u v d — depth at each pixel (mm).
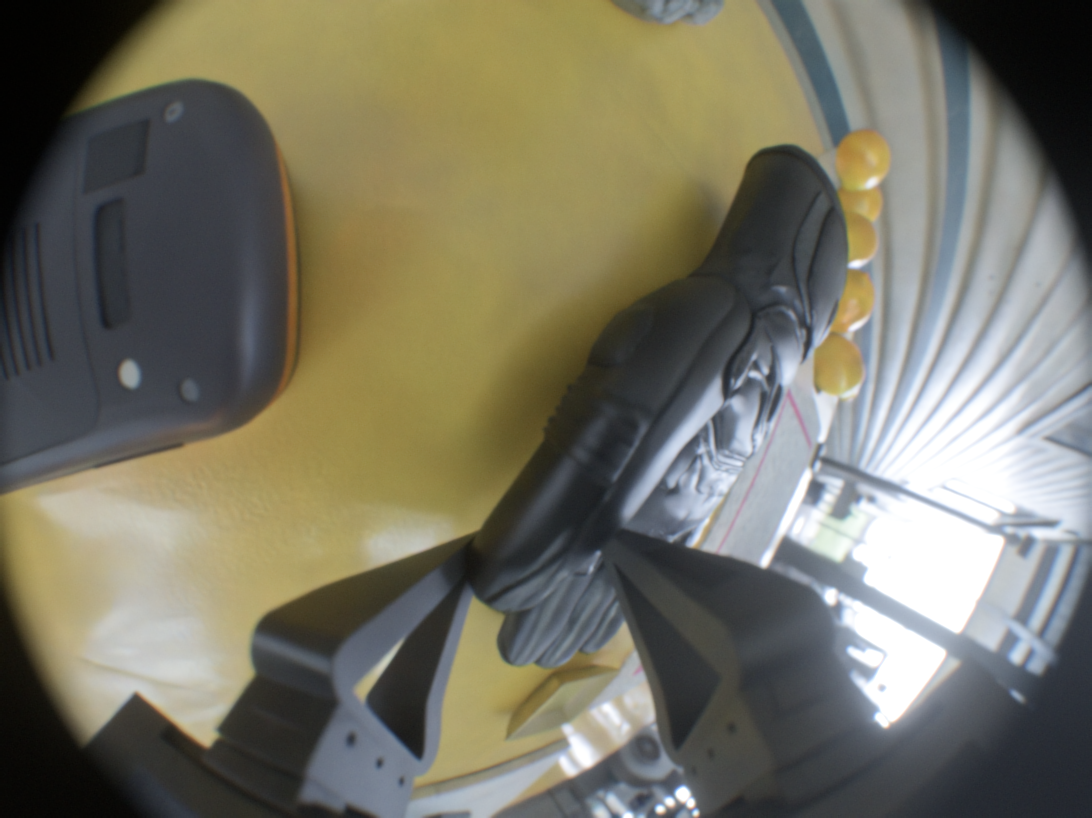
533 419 115
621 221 108
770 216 94
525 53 66
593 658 215
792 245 95
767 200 95
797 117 172
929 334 468
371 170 62
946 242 252
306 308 66
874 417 1144
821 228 93
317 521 82
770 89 139
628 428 75
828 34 125
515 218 88
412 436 93
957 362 450
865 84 152
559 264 101
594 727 329
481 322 94
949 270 289
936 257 294
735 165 136
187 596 59
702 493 128
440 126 66
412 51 52
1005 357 285
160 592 52
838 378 219
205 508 61
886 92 139
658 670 56
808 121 188
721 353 86
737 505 260
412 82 56
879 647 1854
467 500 110
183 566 57
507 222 87
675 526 132
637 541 78
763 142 147
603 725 351
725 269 102
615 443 74
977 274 235
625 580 82
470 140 72
